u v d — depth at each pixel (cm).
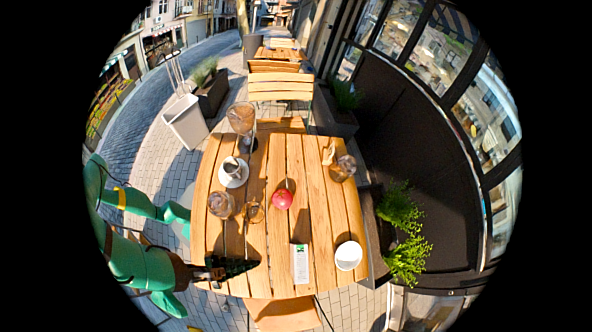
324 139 54.9
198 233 26.9
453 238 34.1
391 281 75.5
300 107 175.5
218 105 141.0
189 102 92.7
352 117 128.2
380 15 61.2
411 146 84.6
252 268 24.7
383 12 55.2
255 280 24.7
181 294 32.8
